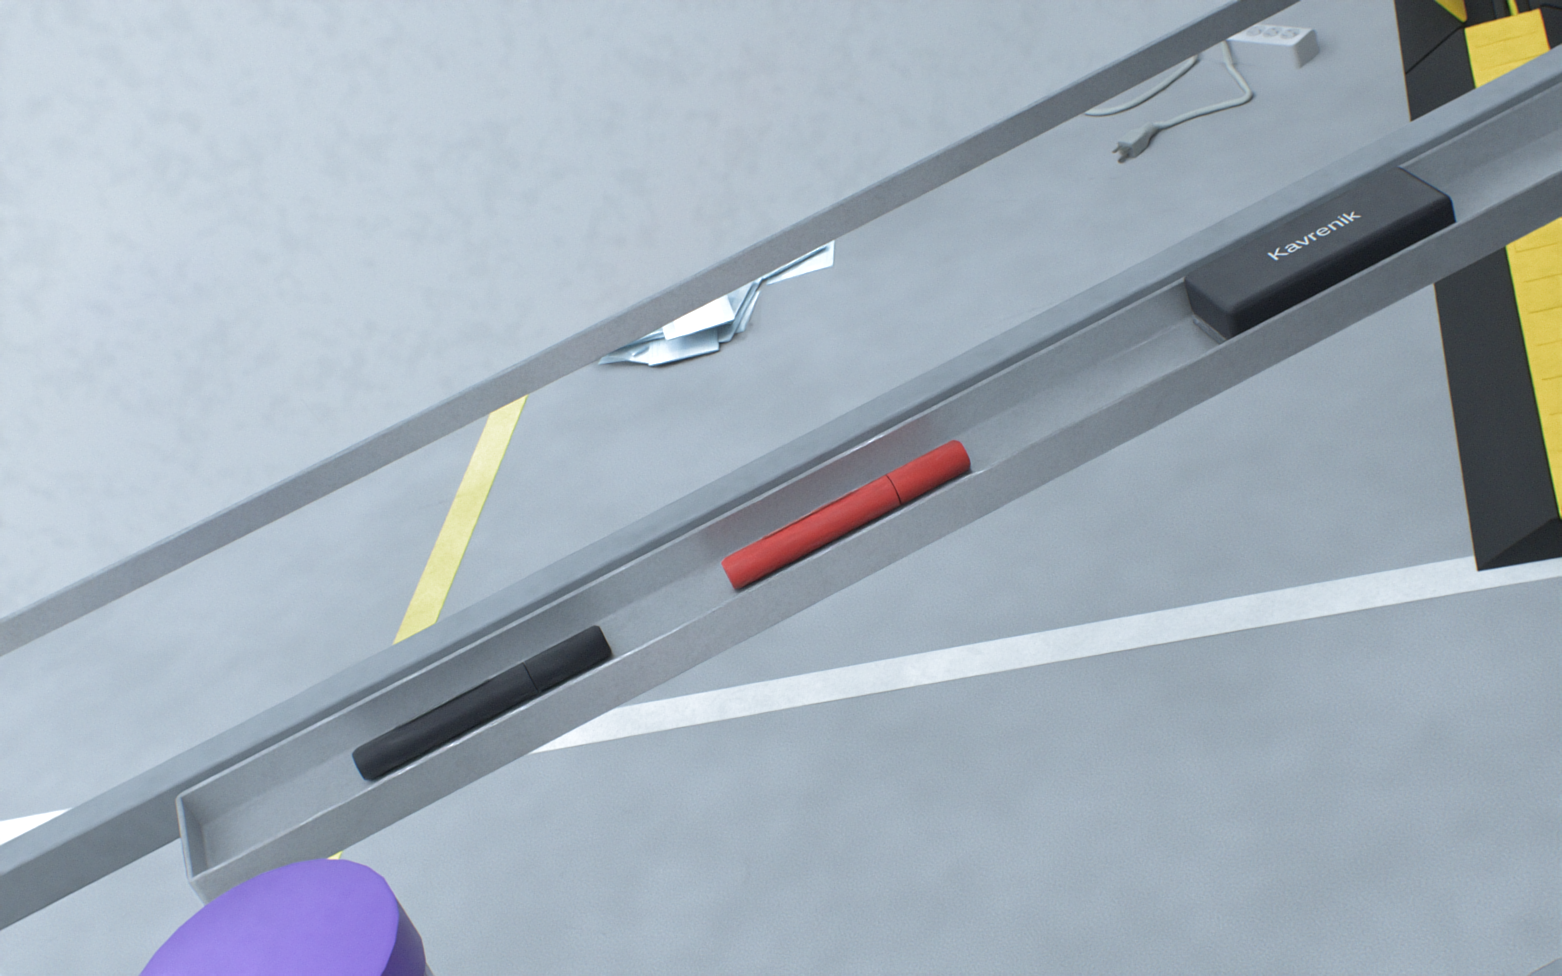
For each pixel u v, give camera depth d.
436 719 1.079
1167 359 1.130
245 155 0.972
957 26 1.050
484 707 1.081
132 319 0.989
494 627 1.110
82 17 0.927
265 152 0.974
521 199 1.020
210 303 0.997
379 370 1.036
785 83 1.035
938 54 1.053
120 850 1.101
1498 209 1.097
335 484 1.052
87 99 0.942
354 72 0.971
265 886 0.816
